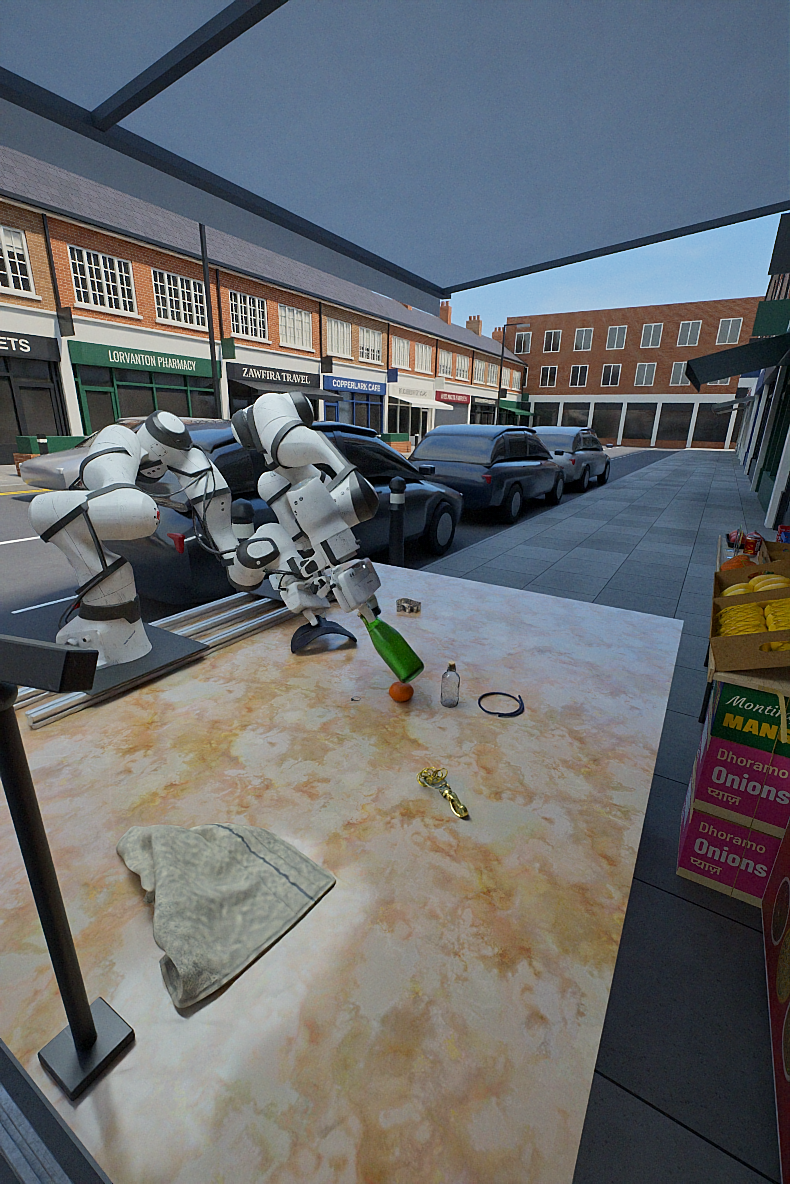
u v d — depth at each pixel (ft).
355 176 6.922
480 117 5.883
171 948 1.784
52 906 1.388
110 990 1.774
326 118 5.703
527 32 4.721
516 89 5.465
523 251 10.045
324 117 5.684
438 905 2.117
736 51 5.152
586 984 1.831
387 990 1.796
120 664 3.838
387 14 4.417
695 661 10.303
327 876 2.223
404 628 4.950
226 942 1.922
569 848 2.419
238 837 2.351
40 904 1.372
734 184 7.943
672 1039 3.914
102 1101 1.487
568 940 1.986
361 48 4.763
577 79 5.382
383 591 6.014
